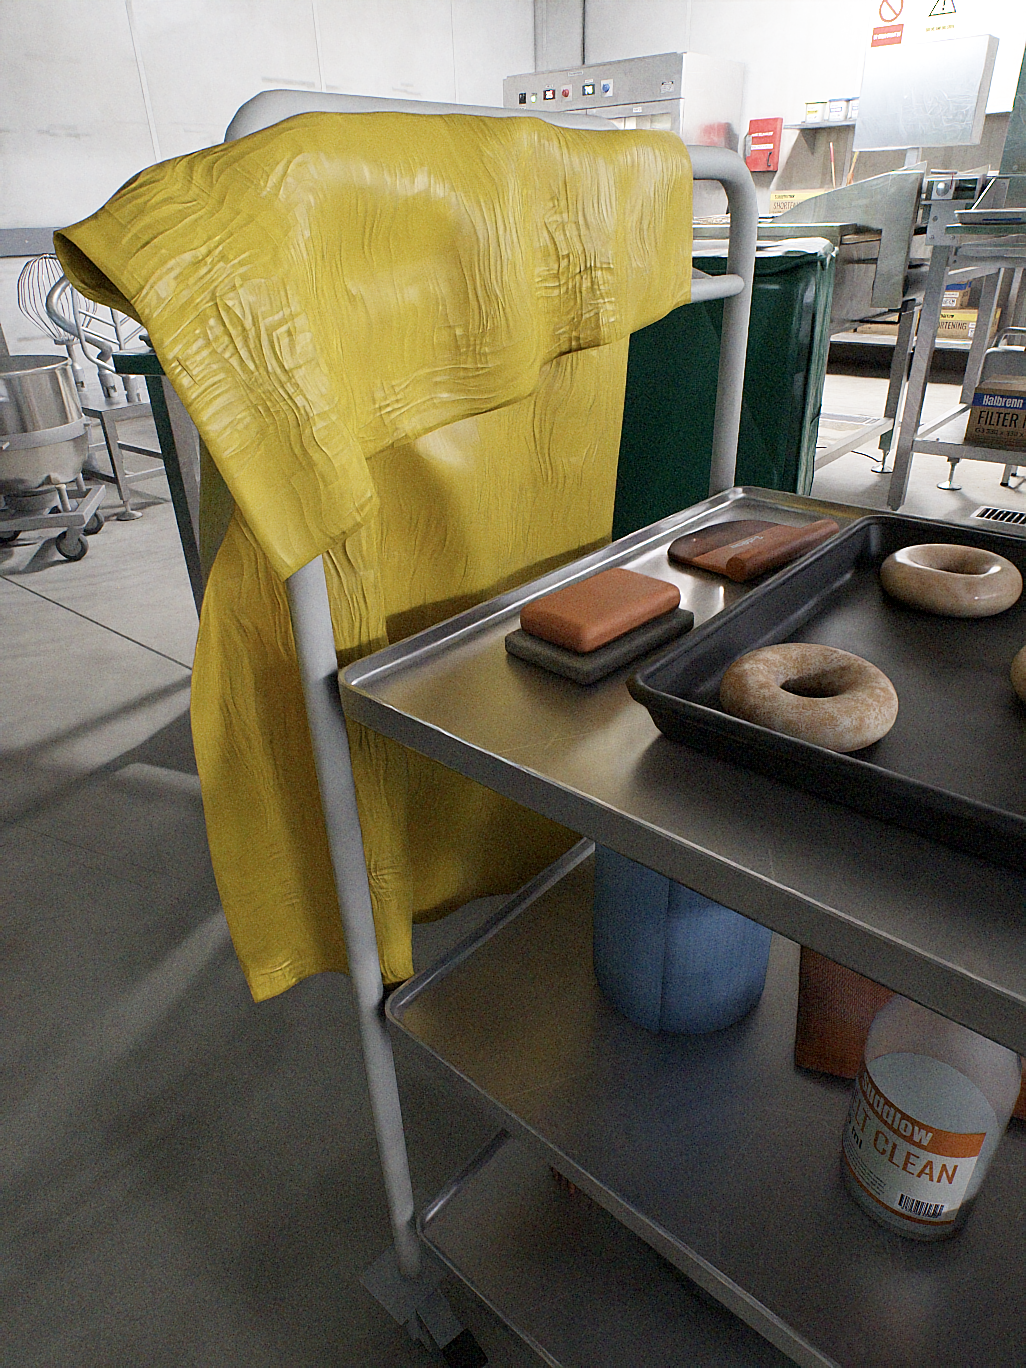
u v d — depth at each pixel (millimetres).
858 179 5576
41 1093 1128
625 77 5433
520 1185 823
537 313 557
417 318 488
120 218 363
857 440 3206
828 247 1301
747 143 5830
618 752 457
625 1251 768
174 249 367
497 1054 623
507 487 647
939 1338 461
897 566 597
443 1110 1091
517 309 510
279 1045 1183
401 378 497
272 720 598
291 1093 1118
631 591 560
